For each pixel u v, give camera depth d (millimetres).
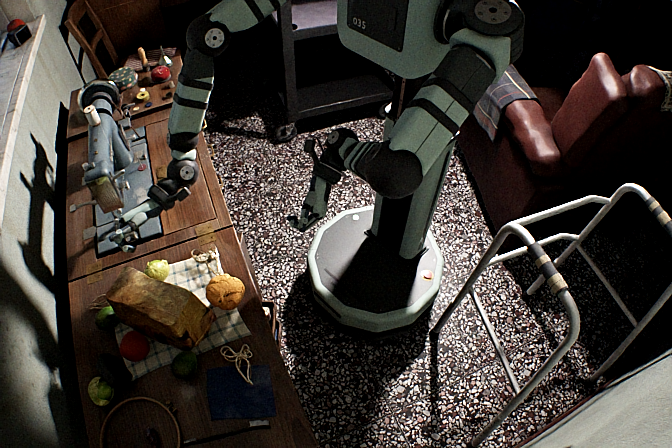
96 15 1792
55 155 1191
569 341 829
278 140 2306
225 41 754
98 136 919
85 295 890
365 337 1594
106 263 944
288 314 1702
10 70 996
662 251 1933
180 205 1055
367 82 2334
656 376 877
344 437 1418
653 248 1944
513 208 1701
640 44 2493
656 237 1989
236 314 884
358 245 1616
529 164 1560
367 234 1640
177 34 3066
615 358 1315
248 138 2313
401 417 1466
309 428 751
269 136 2325
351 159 765
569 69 2951
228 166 2182
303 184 2118
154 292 745
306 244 1906
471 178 2180
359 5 736
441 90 589
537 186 1511
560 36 3110
